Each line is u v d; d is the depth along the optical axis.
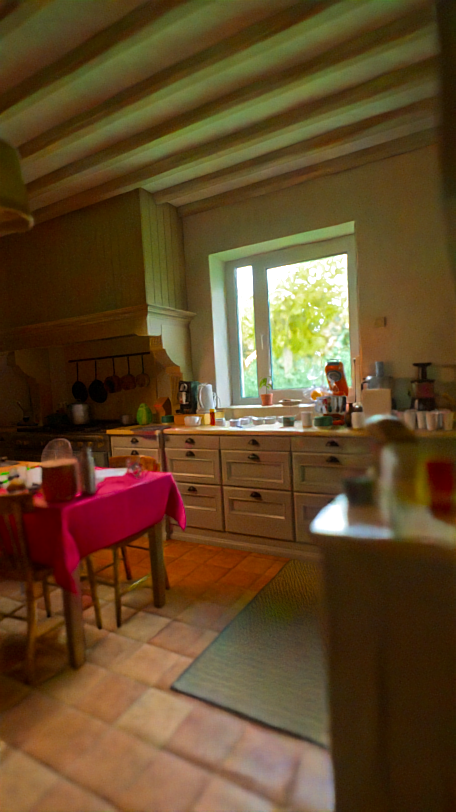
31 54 2.028
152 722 1.572
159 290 3.598
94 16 1.841
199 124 2.527
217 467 3.174
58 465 1.916
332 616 0.966
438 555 0.838
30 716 1.636
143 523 2.165
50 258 3.971
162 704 1.658
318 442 2.786
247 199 3.588
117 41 1.899
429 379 2.814
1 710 1.674
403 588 0.886
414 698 0.902
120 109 2.356
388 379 3.148
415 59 2.198
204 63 2.067
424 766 0.903
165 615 2.303
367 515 1.026
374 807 0.953
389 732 0.934
